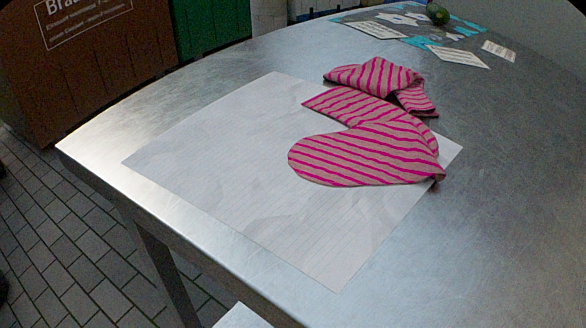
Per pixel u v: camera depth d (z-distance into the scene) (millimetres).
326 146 342
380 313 262
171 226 301
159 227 315
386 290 270
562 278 277
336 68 434
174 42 1911
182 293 715
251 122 369
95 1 1256
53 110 1595
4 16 894
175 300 709
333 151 339
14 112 1571
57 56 1358
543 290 271
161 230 317
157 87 427
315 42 491
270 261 282
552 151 370
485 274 277
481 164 342
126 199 324
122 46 1647
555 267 282
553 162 358
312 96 395
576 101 476
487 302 265
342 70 430
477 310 262
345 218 301
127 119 390
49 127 1644
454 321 258
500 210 311
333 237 292
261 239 292
